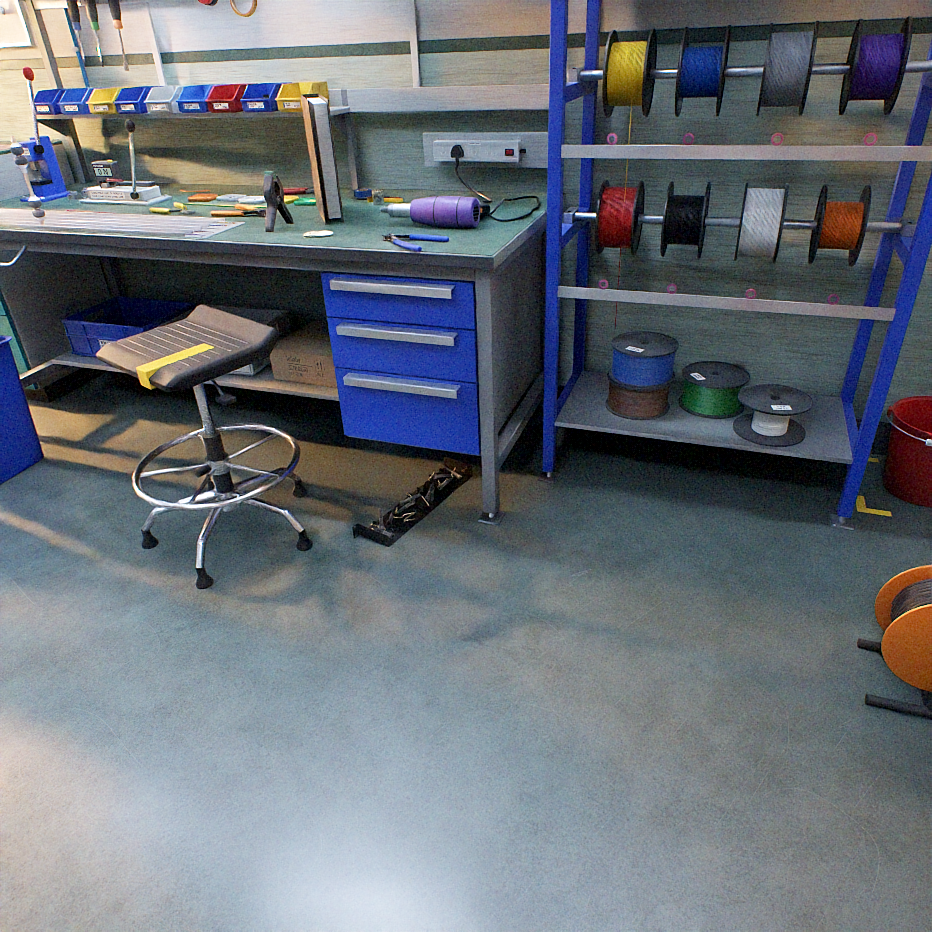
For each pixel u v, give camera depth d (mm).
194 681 1636
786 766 1388
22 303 2773
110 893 1233
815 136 1982
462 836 1294
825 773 1372
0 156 2607
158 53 2517
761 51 1927
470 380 1900
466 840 1287
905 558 1901
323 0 2247
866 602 1765
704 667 1609
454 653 1677
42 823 1350
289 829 1319
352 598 1857
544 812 1327
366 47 2274
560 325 2522
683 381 2398
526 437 2552
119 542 2110
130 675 1660
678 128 2087
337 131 2446
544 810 1331
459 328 1844
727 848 1255
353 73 2329
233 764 1444
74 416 2853
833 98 1925
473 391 1914
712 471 2308
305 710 1552
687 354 2417
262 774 1421
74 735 1521
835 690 1539
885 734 1440
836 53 1874
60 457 2569
